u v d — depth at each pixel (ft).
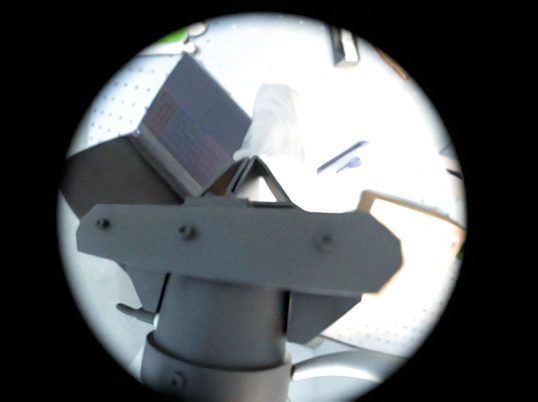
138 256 0.166
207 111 1.388
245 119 1.357
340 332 2.126
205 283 0.195
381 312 1.880
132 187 1.379
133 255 0.168
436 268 1.275
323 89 1.218
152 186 1.495
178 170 1.643
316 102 1.263
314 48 1.144
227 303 0.186
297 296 0.221
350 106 1.224
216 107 1.363
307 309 0.212
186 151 1.557
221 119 1.393
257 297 0.199
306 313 0.210
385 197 1.332
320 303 0.212
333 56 1.112
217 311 0.182
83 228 0.201
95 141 1.791
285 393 0.185
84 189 1.132
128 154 1.462
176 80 1.330
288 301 0.242
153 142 1.585
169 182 1.611
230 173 0.350
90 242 0.188
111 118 1.641
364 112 1.218
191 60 1.248
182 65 1.274
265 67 1.234
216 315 0.180
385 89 1.121
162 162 1.626
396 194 1.387
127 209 0.198
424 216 1.152
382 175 1.358
